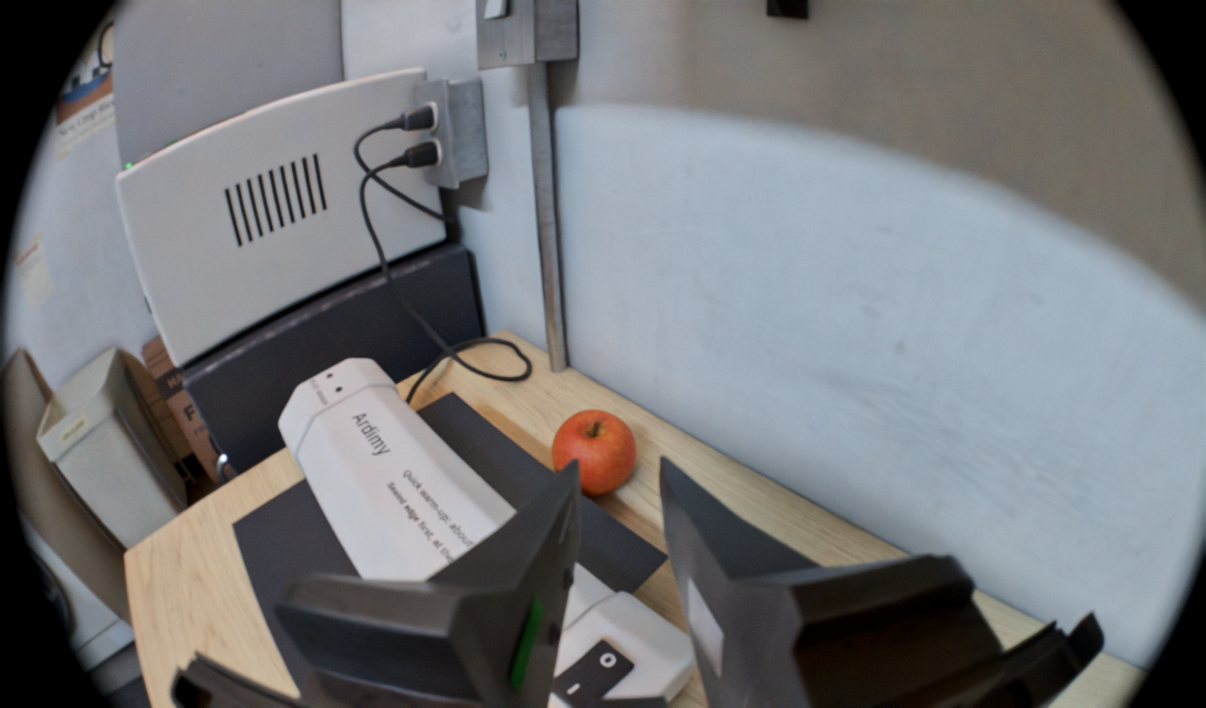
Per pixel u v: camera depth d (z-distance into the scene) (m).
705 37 0.233
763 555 0.073
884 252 0.226
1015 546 0.217
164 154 0.221
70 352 0.634
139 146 0.360
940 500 0.256
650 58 0.265
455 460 0.283
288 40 0.492
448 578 0.068
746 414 0.354
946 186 0.183
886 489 0.287
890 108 0.185
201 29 0.348
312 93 0.315
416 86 0.388
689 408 0.397
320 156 0.353
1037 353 0.177
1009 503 0.215
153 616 0.190
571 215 0.390
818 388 0.298
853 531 0.312
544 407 0.437
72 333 0.631
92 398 0.581
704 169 0.283
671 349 0.380
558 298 0.435
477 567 0.072
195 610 0.214
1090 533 0.166
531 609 0.073
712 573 0.075
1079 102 0.103
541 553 0.080
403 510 0.239
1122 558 0.142
